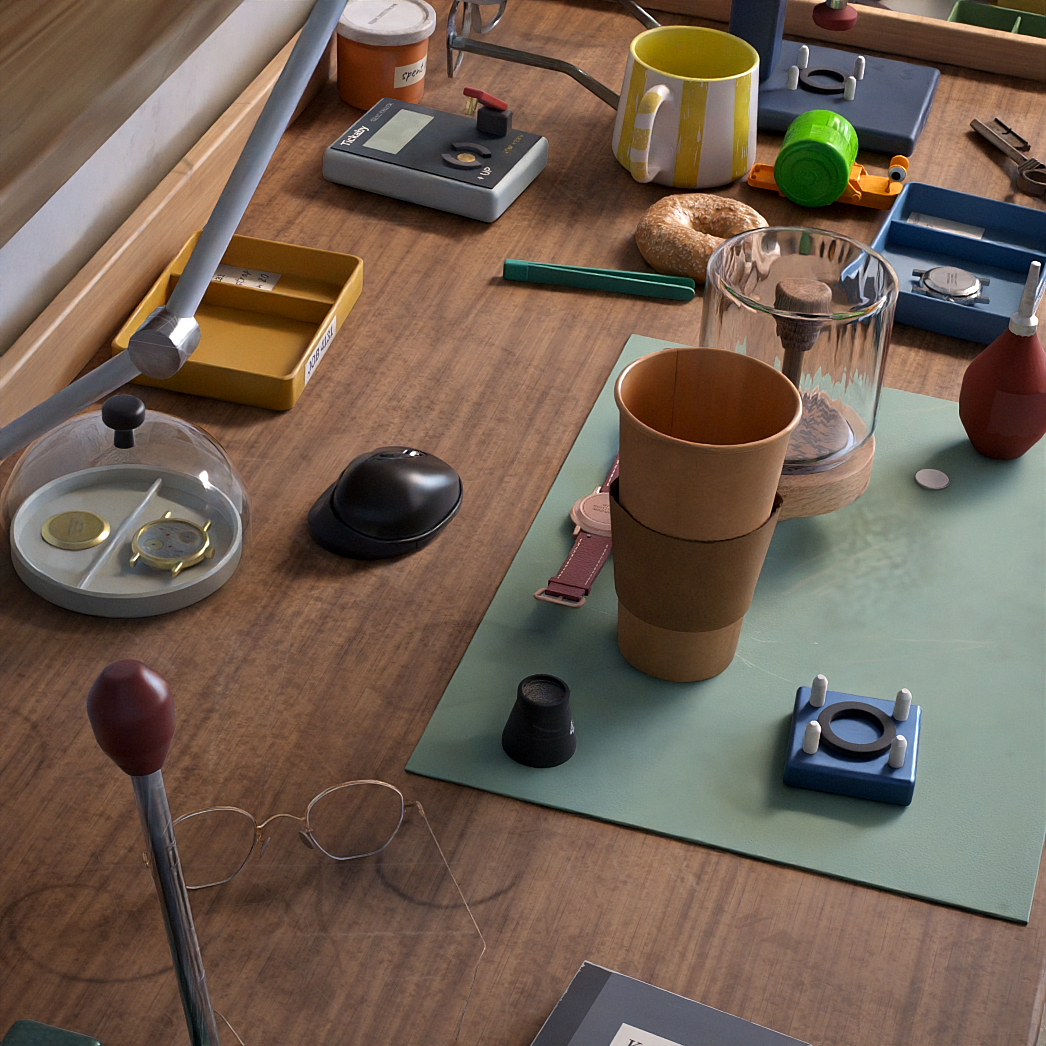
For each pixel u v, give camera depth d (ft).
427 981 3.655
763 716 4.181
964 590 4.502
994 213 5.569
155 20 3.504
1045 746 4.166
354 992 3.628
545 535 4.552
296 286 5.185
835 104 5.919
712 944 3.755
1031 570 4.565
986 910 3.842
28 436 3.652
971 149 5.926
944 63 6.293
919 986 3.712
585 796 3.992
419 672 4.224
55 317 4.738
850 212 5.632
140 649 4.224
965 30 6.233
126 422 4.250
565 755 4.045
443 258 5.344
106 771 3.973
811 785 4.026
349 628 4.307
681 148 5.595
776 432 4.128
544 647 4.290
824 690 4.111
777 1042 3.542
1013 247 5.416
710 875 3.875
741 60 5.721
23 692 4.114
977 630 4.410
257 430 4.774
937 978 3.728
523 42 6.232
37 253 4.864
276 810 3.927
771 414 4.134
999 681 4.298
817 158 5.541
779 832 3.954
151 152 5.317
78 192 4.991
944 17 6.933
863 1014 3.659
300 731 4.082
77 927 3.694
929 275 5.330
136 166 5.254
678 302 5.262
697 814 3.975
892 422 4.933
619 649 4.296
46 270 4.923
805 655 4.320
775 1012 3.651
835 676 4.279
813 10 5.906
